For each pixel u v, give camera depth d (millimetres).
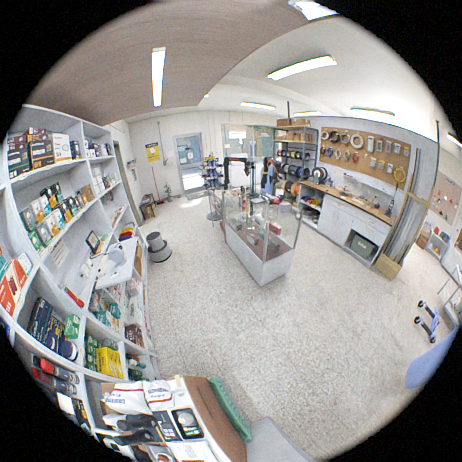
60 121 295
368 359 661
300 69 993
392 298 1099
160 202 4413
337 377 661
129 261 841
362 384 465
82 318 410
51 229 361
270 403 626
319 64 729
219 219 3194
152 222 3386
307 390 655
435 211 1128
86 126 664
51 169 338
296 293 1573
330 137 1955
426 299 703
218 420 267
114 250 756
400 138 808
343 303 1321
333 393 536
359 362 687
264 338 1179
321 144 2252
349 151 1783
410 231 1123
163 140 3678
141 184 4063
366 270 1633
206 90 1096
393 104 682
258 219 1540
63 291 343
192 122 3741
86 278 641
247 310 1465
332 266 1835
